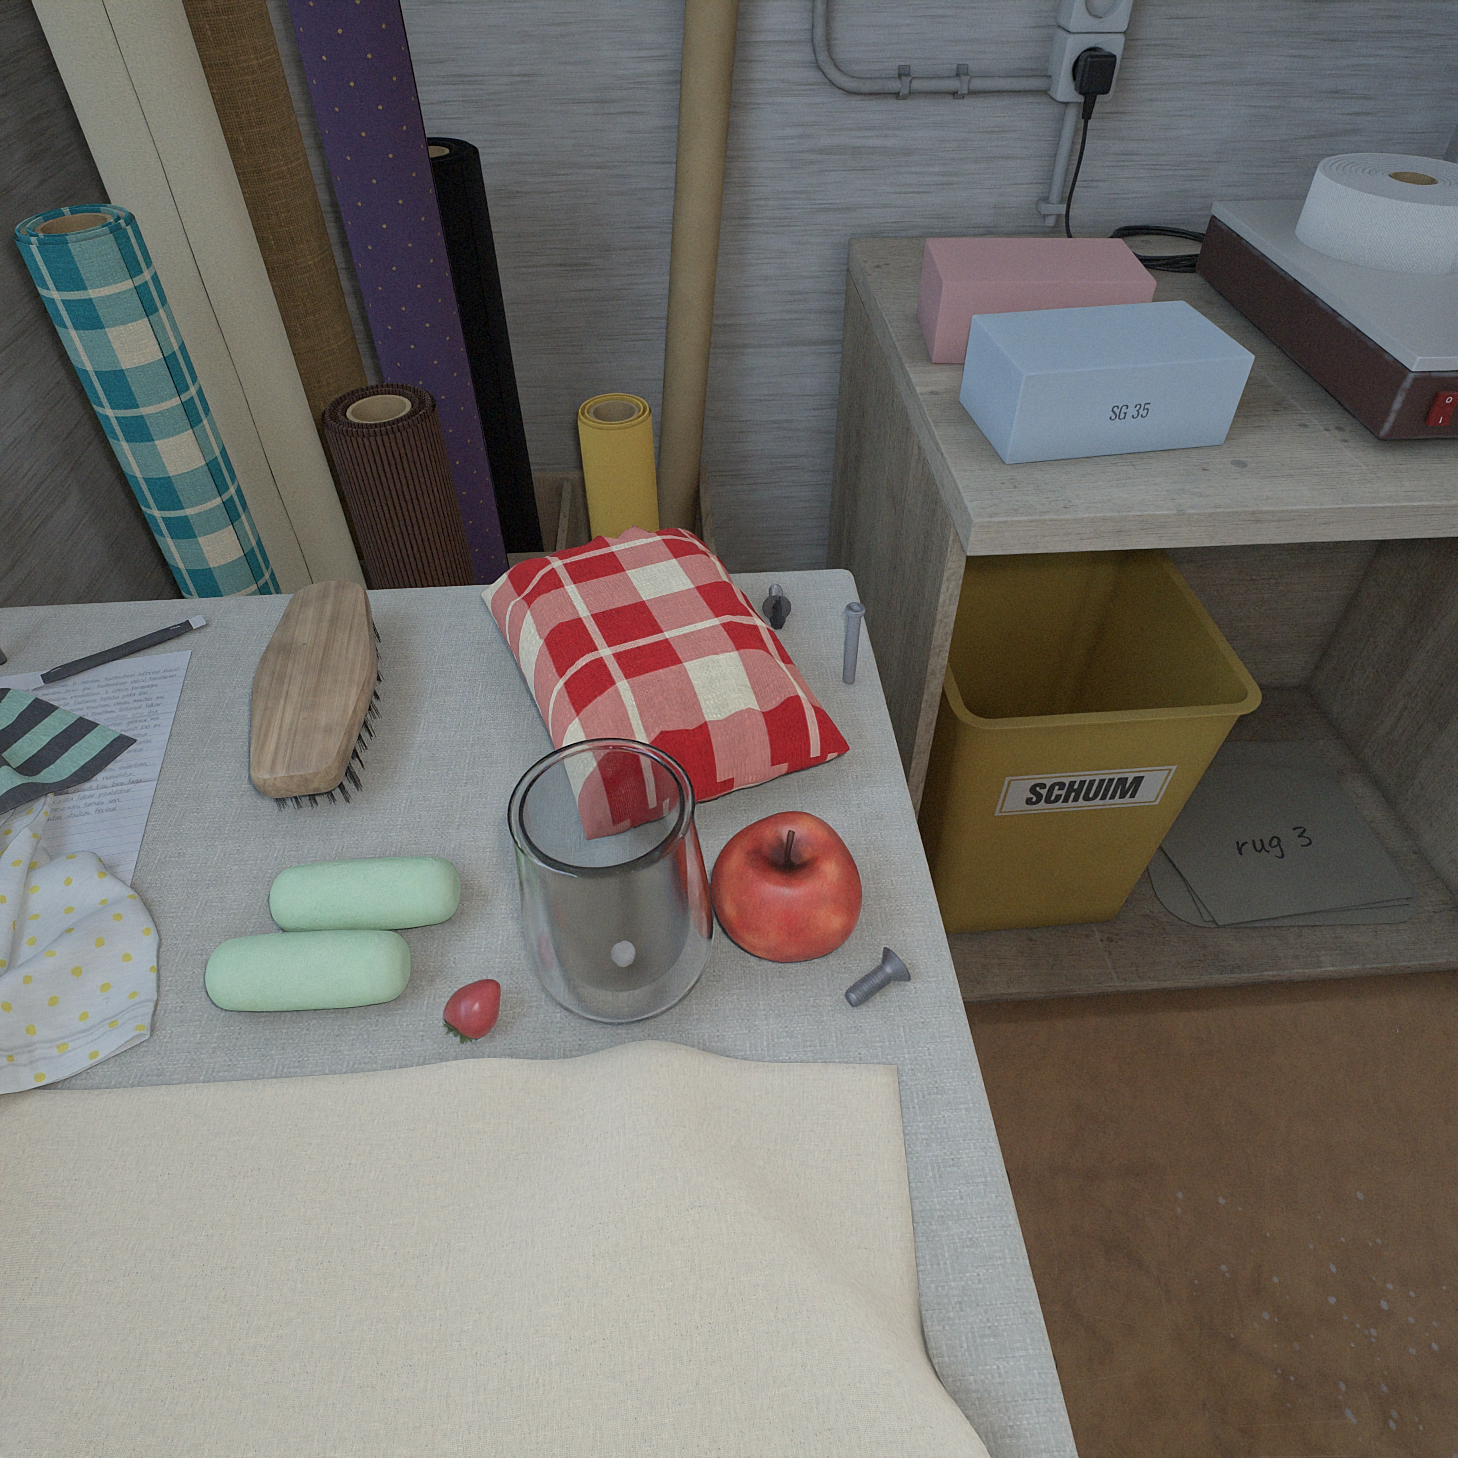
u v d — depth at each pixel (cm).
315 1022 46.5
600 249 122.7
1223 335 82.7
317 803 56.0
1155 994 148.0
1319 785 163.9
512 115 111.9
